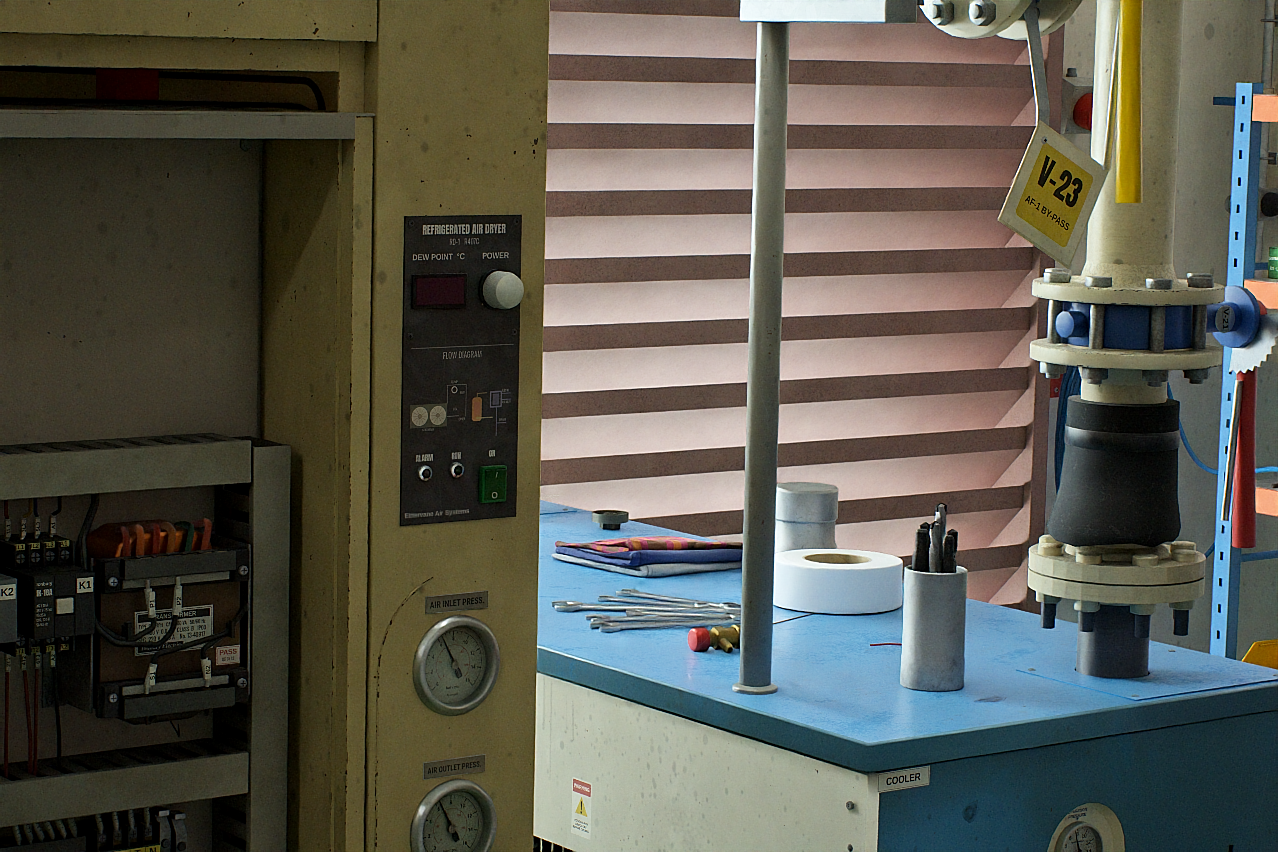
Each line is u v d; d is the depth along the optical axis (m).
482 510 2.234
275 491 2.202
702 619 3.512
